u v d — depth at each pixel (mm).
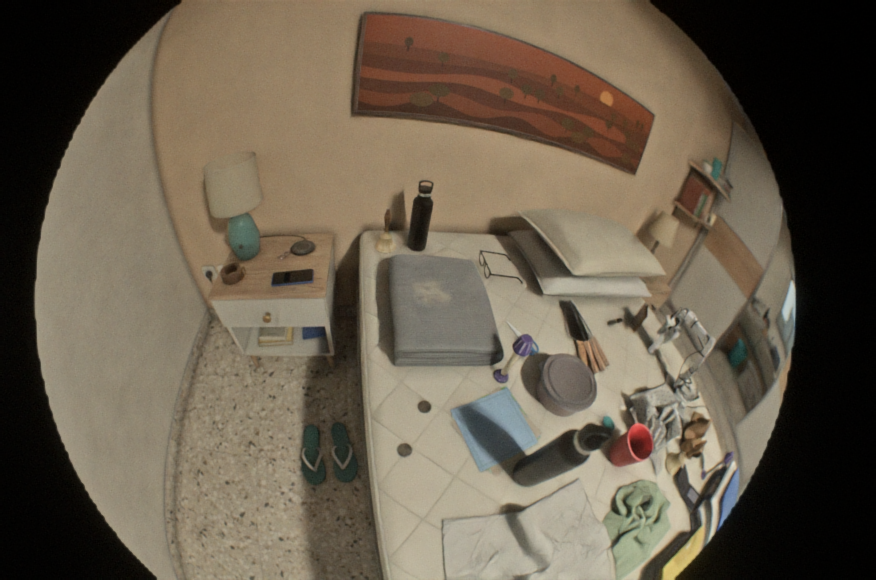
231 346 1274
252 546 626
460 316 725
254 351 1100
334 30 579
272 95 706
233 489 783
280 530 716
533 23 586
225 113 695
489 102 826
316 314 954
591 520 404
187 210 918
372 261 985
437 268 856
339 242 1211
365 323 795
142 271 735
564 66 700
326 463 965
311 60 648
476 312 741
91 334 416
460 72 736
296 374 1237
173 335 968
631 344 843
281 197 1004
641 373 746
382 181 1041
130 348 640
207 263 1135
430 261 877
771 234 561
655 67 600
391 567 357
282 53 598
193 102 607
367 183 1036
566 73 722
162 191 805
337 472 934
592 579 281
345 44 629
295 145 867
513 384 691
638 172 1088
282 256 1005
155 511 465
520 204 1197
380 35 607
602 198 1205
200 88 578
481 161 1029
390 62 688
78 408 264
